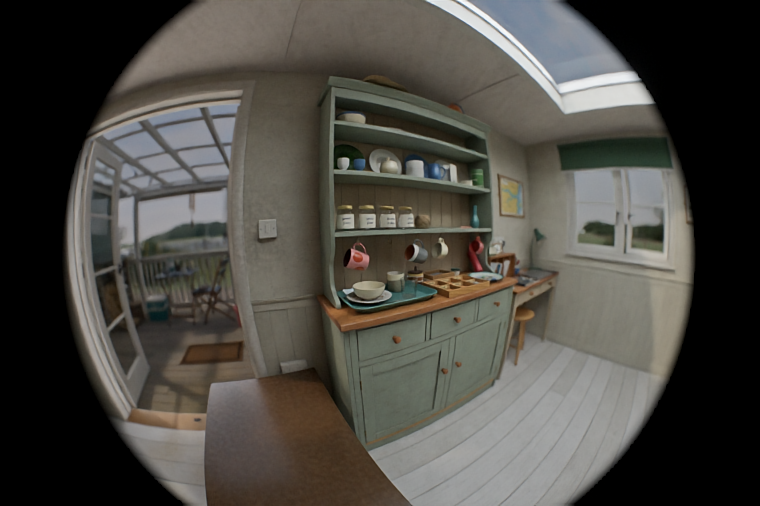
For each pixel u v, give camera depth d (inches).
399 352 35.01
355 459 20.95
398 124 46.20
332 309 34.95
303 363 42.28
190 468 18.64
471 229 49.36
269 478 15.52
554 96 36.97
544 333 71.03
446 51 29.89
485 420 41.05
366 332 31.75
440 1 17.87
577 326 60.07
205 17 11.42
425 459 32.57
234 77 29.53
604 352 47.17
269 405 29.98
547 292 73.66
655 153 23.80
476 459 29.95
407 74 39.52
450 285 43.59
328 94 32.85
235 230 34.72
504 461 27.15
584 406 32.34
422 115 40.08
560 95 39.74
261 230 36.83
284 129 36.93
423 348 37.40
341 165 35.67
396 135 39.14
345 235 36.07
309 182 40.79
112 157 27.47
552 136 59.26
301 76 36.10
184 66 20.21
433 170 44.68
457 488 23.62
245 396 30.94
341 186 42.25
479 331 44.57
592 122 38.95
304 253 41.97
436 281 47.11
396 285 42.88
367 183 43.65
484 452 31.29
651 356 27.28
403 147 46.18
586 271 57.51
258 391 33.14
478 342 45.57
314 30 23.50
